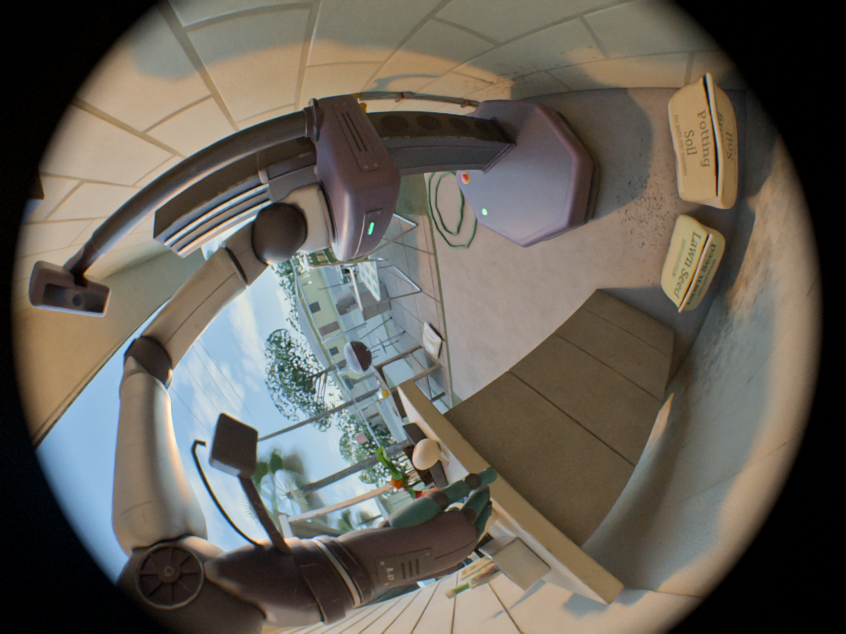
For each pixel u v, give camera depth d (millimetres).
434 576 81
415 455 327
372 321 4949
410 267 2160
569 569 86
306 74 245
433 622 179
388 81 395
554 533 143
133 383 80
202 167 165
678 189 204
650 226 379
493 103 449
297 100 356
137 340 129
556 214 509
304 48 152
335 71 274
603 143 382
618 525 161
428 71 354
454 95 548
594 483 204
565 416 341
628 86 164
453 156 512
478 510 124
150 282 937
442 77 396
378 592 1188
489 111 482
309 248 409
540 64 240
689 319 316
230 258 254
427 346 2335
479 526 117
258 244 306
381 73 338
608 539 149
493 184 656
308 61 197
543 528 156
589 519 154
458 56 270
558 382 414
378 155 244
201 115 174
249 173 274
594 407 329
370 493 1529
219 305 257
